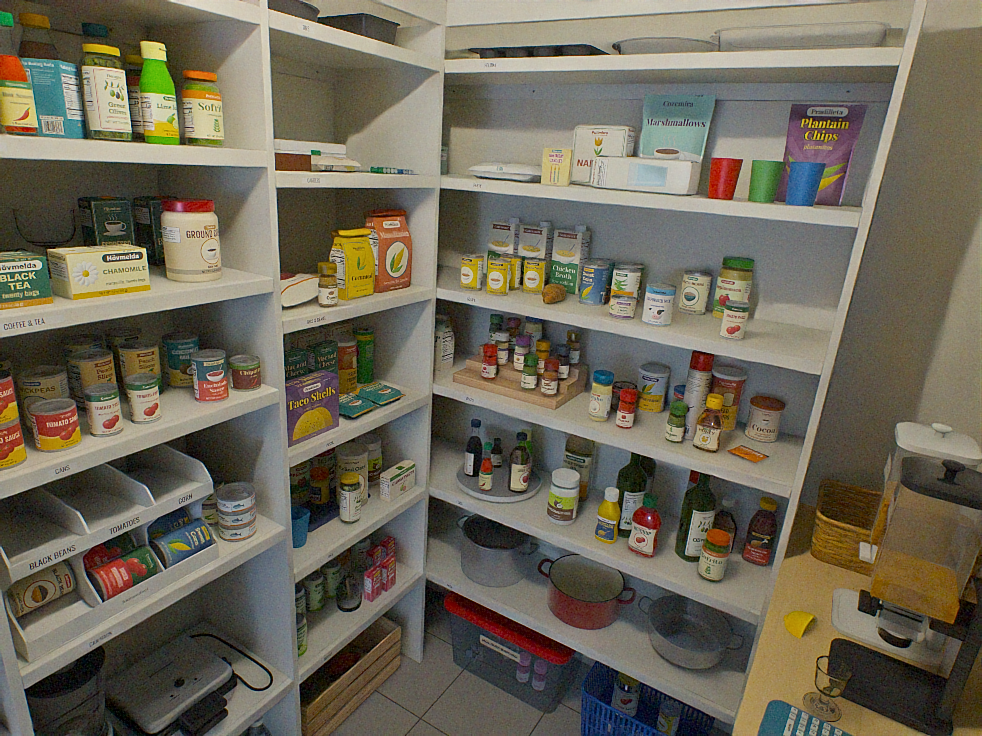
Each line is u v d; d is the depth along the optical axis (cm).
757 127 161.6
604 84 177.6
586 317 162.6
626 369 197.7
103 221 126.3
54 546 112.9
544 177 164.6
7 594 113.1
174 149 109.7
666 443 164.3
